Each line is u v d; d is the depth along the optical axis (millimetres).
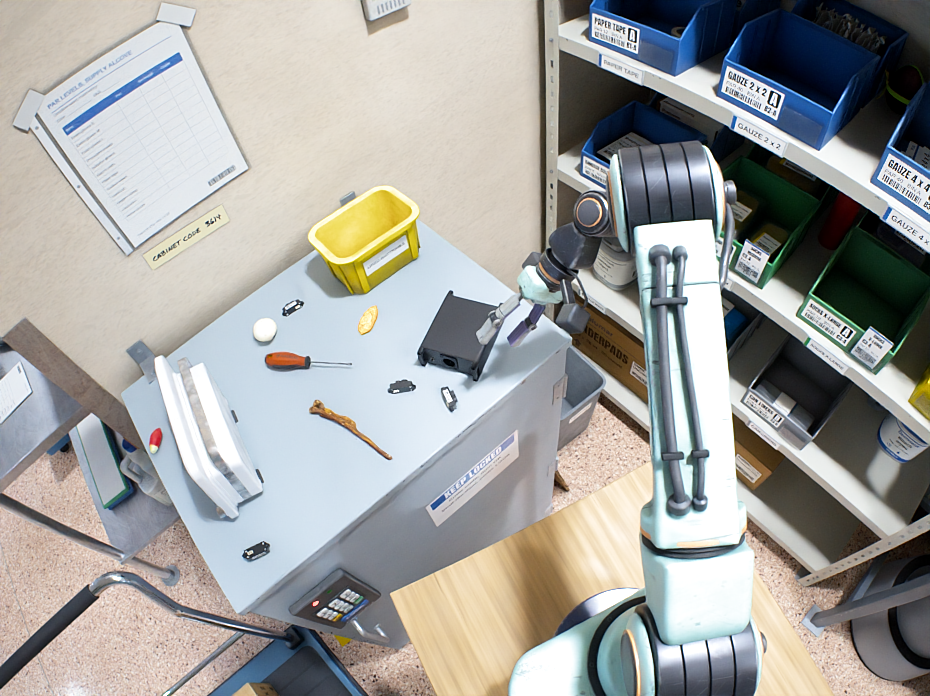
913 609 1182
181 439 606
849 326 888
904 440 1096
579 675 398
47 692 1479
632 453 1835
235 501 697
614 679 344
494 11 912
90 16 488
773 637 544
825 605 1475
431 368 817
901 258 890
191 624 1631
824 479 1168
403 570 1000
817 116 694
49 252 641
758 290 1026
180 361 687
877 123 772
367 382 814
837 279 1020
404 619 604
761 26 764
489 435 852
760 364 1351
